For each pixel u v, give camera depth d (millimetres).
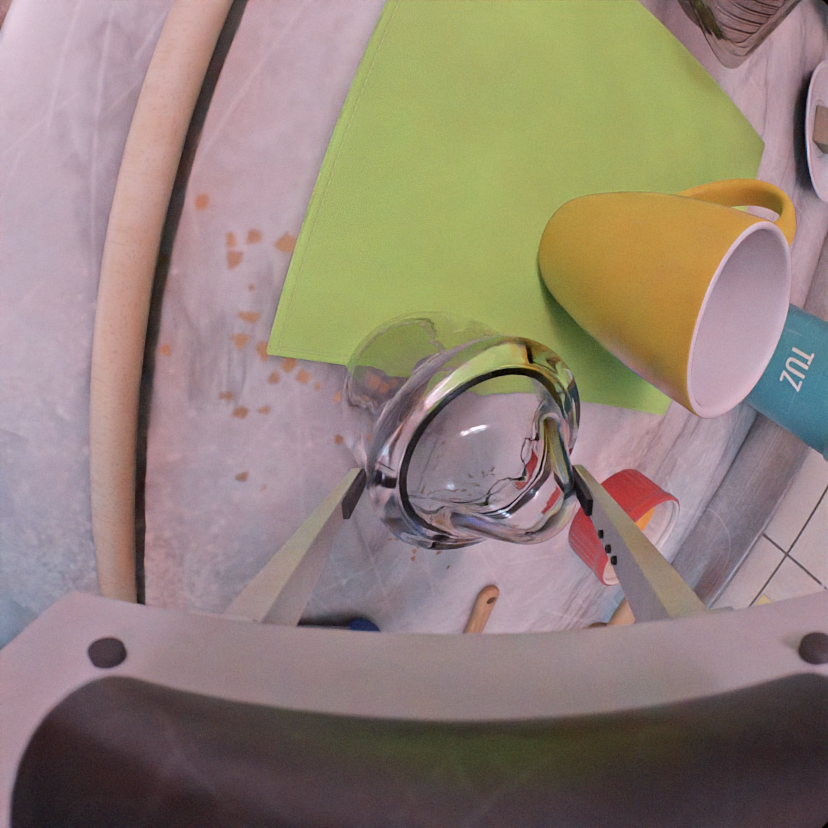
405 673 58
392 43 166
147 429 207
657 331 173
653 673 52
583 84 208
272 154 176
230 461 234
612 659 56
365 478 189
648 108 230
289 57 157
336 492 165
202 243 181
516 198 226
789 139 306
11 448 178
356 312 221
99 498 191
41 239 149
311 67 163
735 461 511
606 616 550
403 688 55
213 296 194
